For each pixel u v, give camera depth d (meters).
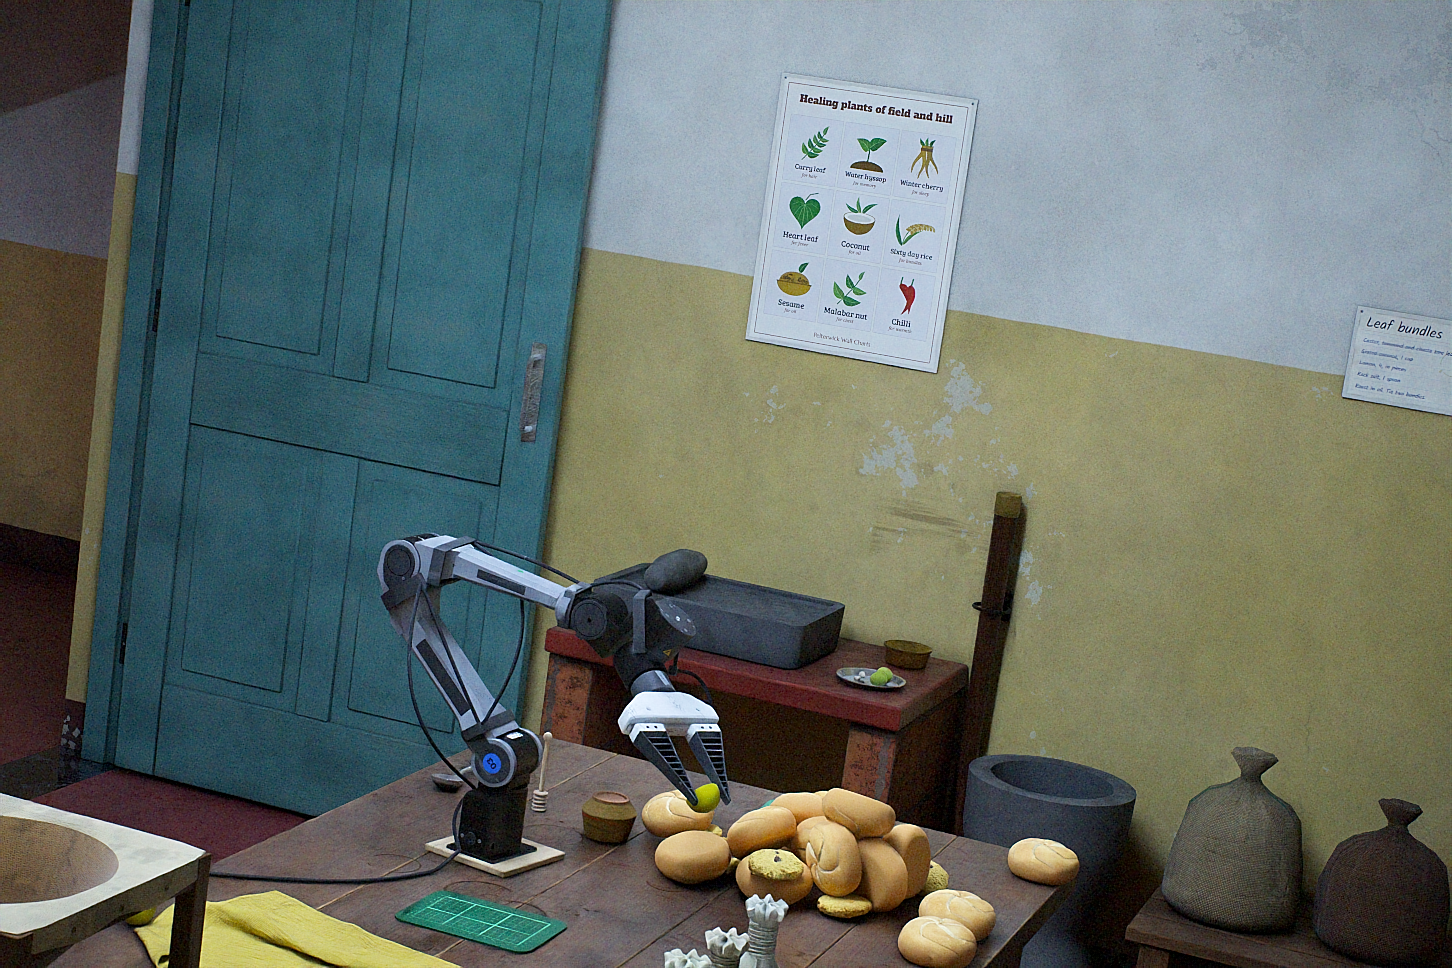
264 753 5.908
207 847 5.613
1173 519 5.247
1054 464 5.324
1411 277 5.026
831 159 5.418
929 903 3.248
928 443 5.416
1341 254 5.069
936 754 5.331
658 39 5.534
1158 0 5.143
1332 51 5.033
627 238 5.611
